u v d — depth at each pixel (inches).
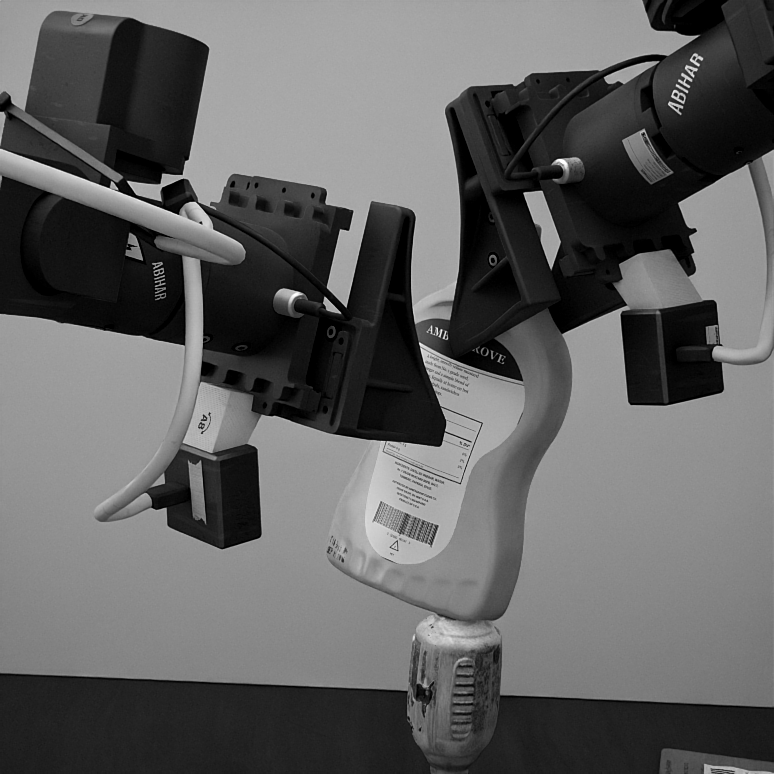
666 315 32.55
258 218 32.82
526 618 54.92
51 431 53.08
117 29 28.85
